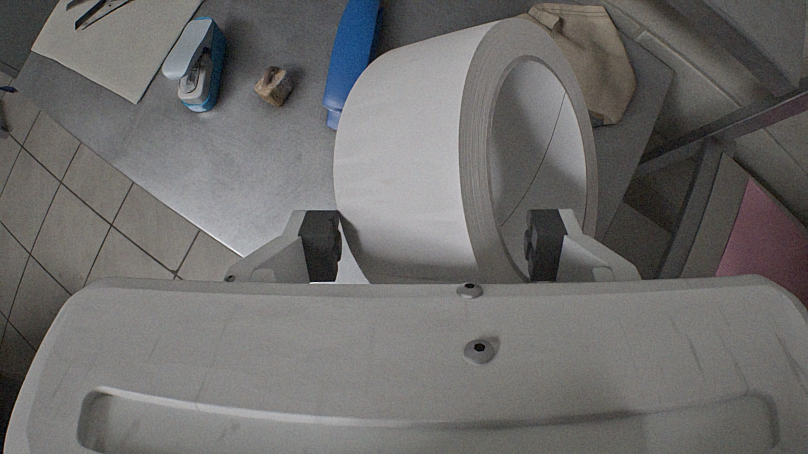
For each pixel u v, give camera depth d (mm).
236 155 536
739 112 449
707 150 511
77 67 536
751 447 67
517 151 209
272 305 105
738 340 87
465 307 102
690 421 75
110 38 541
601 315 98
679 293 101
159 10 545
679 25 489
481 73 130
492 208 134
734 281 103
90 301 106
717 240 500
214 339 96
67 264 1363
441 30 552
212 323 100
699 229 500
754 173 646
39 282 1355
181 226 1383
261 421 83
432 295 106
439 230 131
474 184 127
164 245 1378
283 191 535
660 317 95
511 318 99
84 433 76
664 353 87
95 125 535
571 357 89
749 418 72
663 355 87
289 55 546
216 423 82
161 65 542
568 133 189
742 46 172
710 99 575
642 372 84
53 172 1383
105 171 1388
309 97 543
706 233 500
